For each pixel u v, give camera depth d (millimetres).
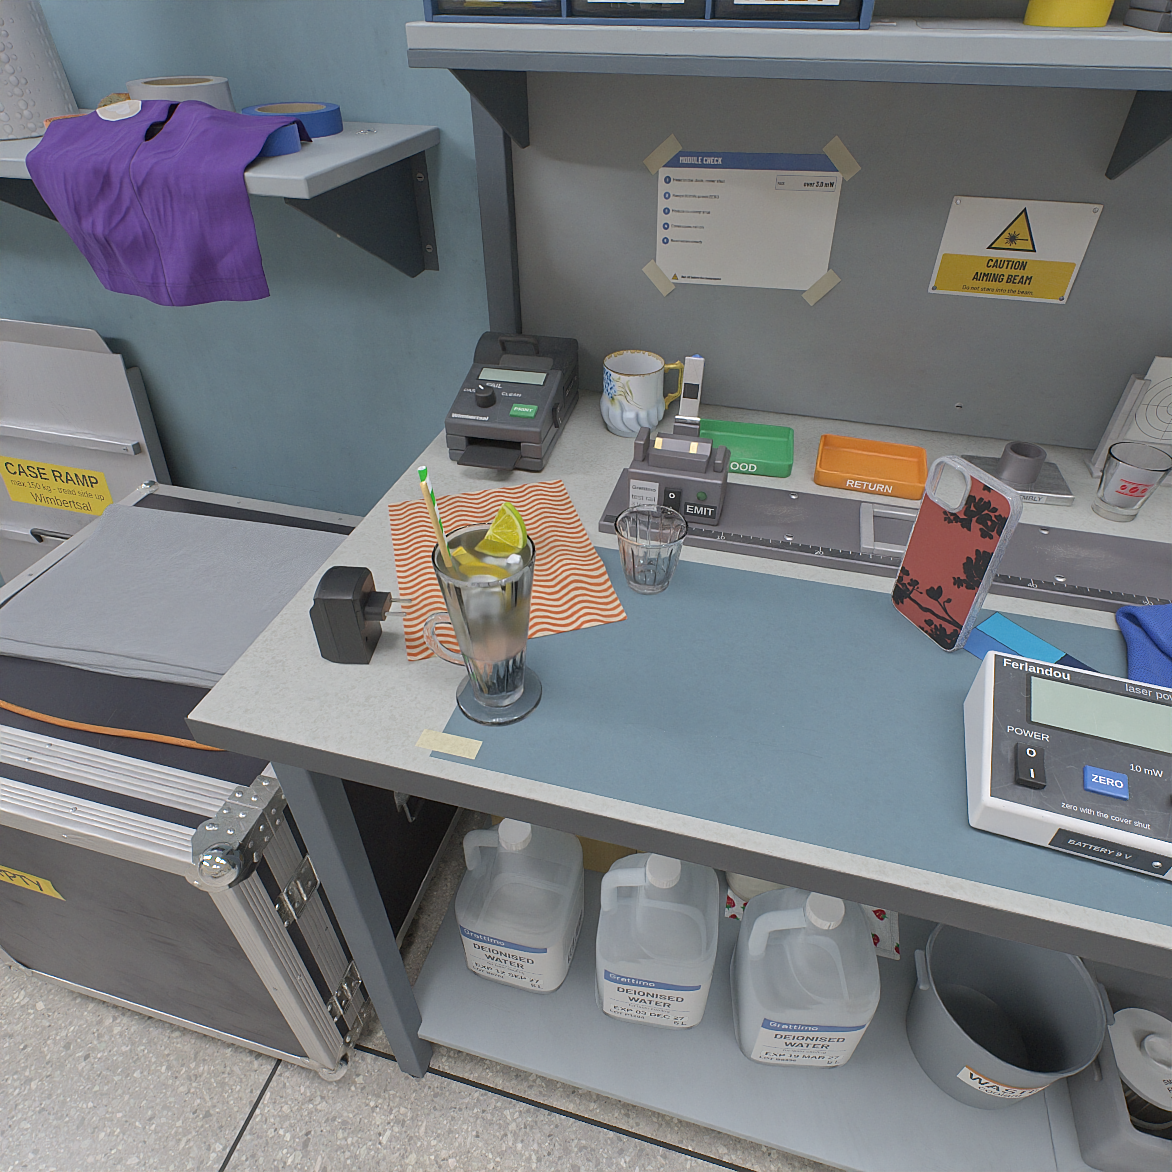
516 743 600
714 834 538
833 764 585
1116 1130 944
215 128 770
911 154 824
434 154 990
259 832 830
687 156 881
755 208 895
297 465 1385
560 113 889
